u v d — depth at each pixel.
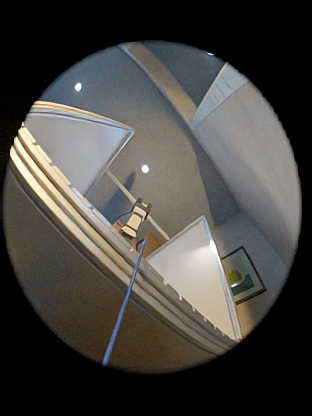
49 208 0.206
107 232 0.262
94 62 1.562
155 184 2.080
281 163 0.367
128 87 1.647
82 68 1.610
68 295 0.381
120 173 2.116
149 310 0.269
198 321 0.311
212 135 0.939
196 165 1.871
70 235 0.219
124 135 1.167
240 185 1.094
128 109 1.754
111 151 1.208
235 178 1.114
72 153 0.705
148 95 1.649
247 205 1.300
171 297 0.292
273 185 0.515
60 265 0.327
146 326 0.361
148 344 0.412
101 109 1.808
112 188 2.238
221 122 0.636
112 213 2.422
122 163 2.051
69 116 0.447
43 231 0.291
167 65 1.473
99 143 0.892
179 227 2.281
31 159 0.223
